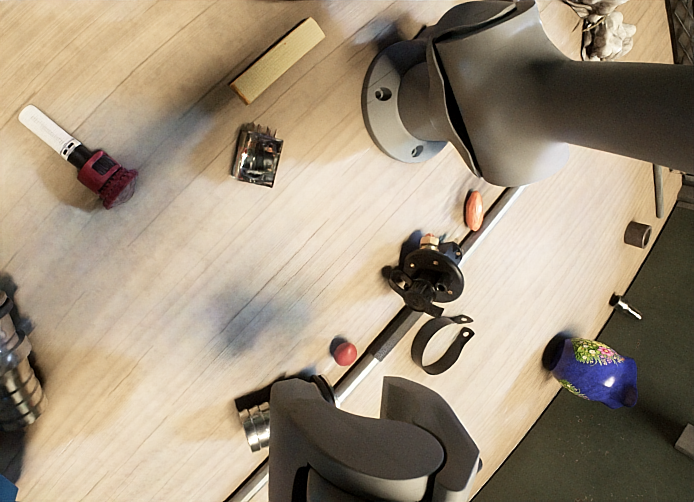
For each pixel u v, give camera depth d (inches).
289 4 9.36
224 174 9.99
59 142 7.42
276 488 6.45
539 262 19.32
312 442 5.30
